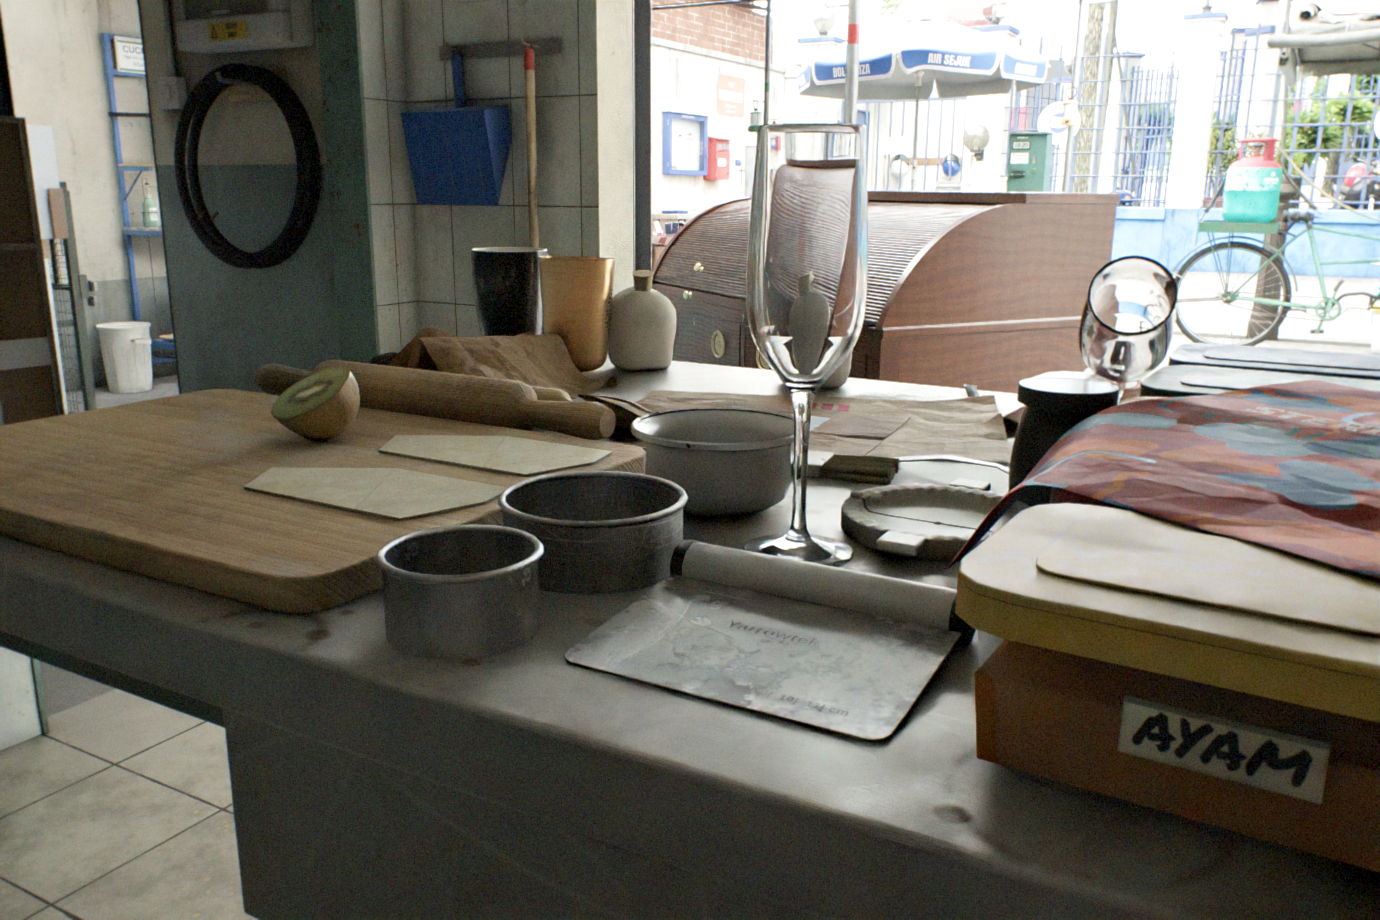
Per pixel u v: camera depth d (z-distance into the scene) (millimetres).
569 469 677
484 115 2544
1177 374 733
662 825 374
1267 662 298
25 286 3226
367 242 2720
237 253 3044
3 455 702
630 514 600
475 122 2564
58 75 5409
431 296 2867
